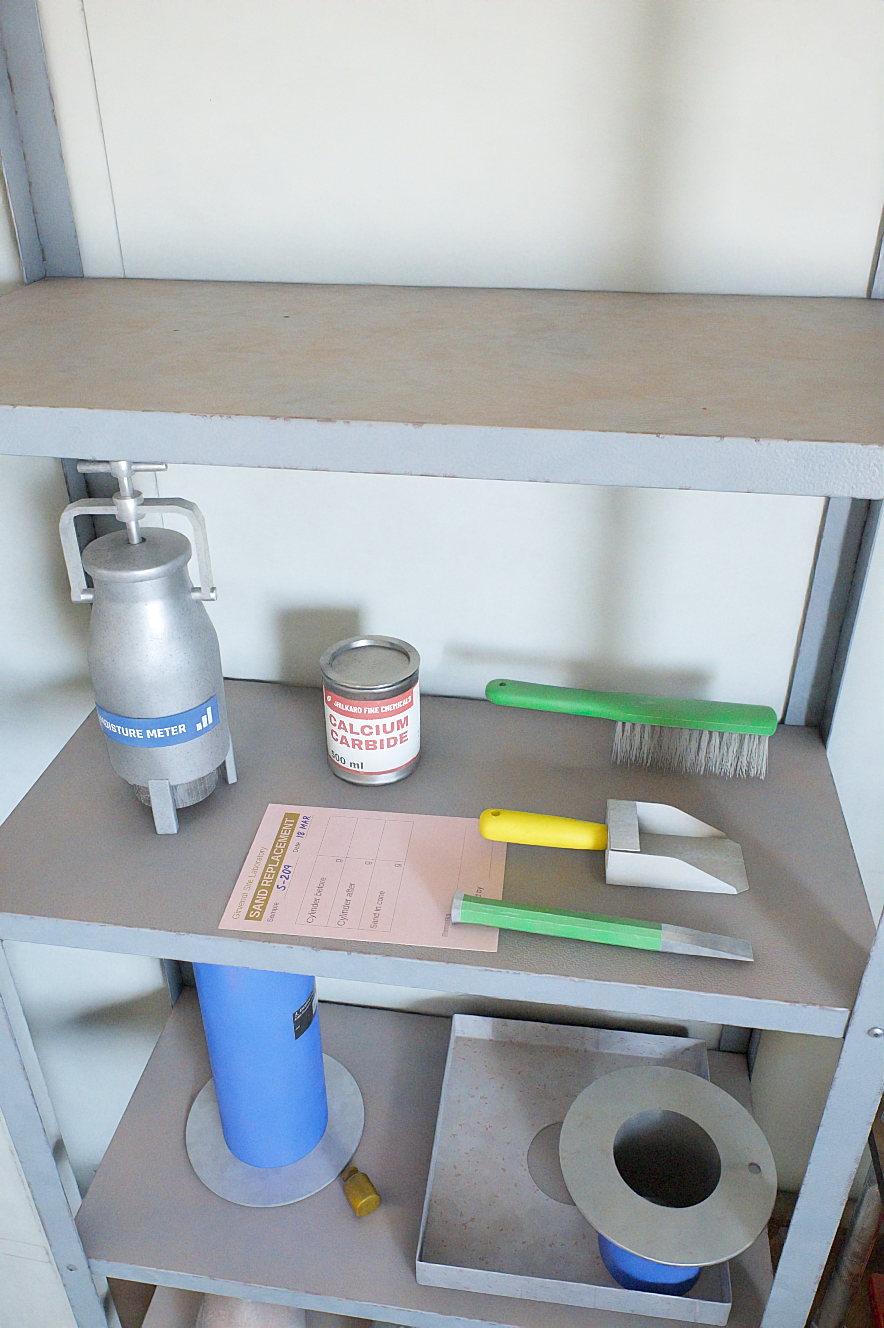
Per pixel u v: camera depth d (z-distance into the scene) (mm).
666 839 857
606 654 1002
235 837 863
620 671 1010
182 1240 1054
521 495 932
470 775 935
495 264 834
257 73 790
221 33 780
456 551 970
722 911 788
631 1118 1005
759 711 908
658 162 779
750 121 757
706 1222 912
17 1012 1087
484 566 974
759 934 767
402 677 878
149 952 786
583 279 830
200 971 985
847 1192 801
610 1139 982
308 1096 1091
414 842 856
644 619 977
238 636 1057
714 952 738
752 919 780
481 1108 1181
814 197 775
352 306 781
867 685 977
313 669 1064
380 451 552
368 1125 1165
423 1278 1008
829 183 769
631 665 1004
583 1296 986
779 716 1008
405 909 790
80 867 833
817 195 774
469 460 547
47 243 874
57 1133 1197
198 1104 1184
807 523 905
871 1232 1079
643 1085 1032
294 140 810
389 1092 1201
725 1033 1234
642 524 929
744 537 920
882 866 1082
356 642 932
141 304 790
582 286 833
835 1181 797
